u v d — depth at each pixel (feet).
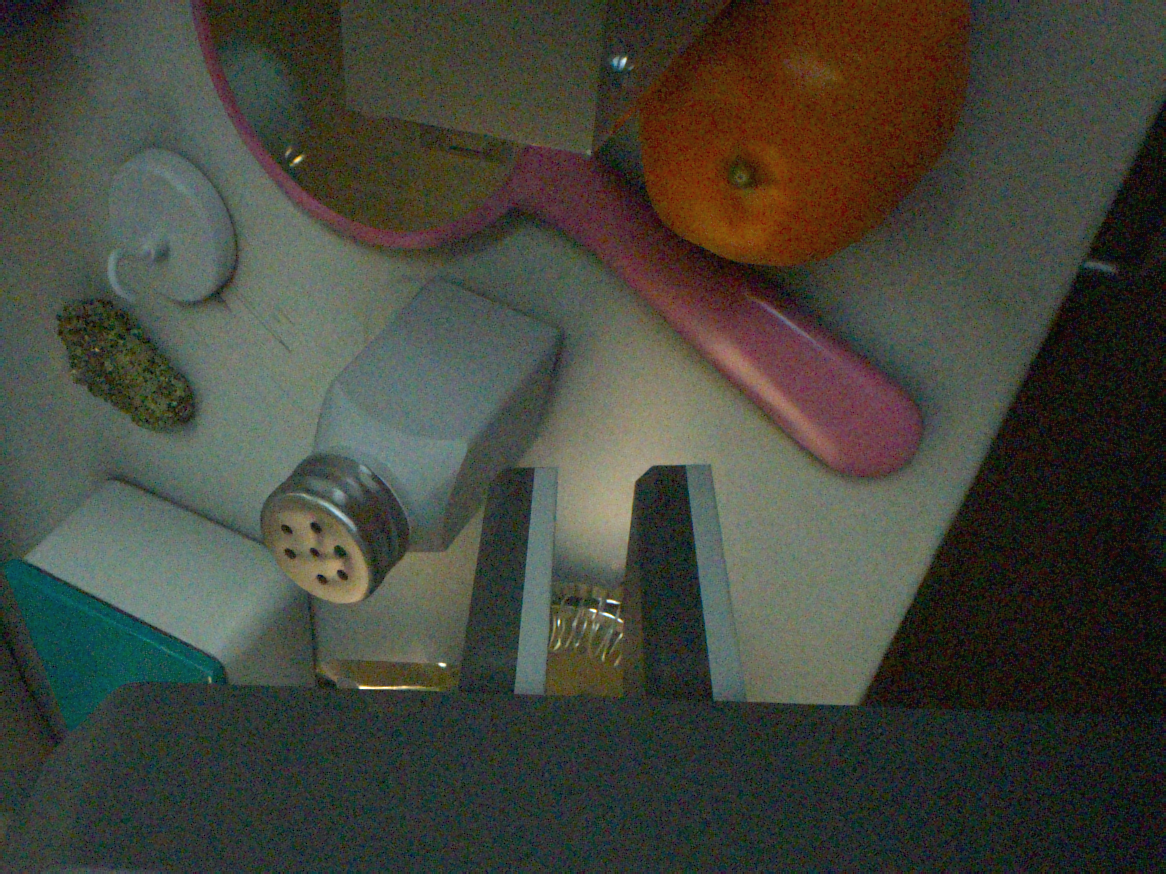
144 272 1.284
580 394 1.091
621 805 0.277
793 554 1.080
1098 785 0.259
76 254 1.387
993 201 0.770
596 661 1.329
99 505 1.663
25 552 2.106
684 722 0.292
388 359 1.022
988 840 0.254
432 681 1.484
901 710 0.283
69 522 1.650
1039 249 0.774
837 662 1.145
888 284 0.849
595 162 0.889
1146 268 1.101
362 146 0.995
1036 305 0.800
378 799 0.291
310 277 1.187
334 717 0.313
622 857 0.267
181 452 1.565
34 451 1.807
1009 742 0.271
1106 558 3.484
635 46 0.476
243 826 0.292
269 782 0.301
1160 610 3.503
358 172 1.017
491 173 0.940
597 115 0.482
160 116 1.149
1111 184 0.726
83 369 1.468
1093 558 3.508
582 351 1.054
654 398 1.045
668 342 0.994
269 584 1.547
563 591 1.272
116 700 0.335
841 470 0.950
